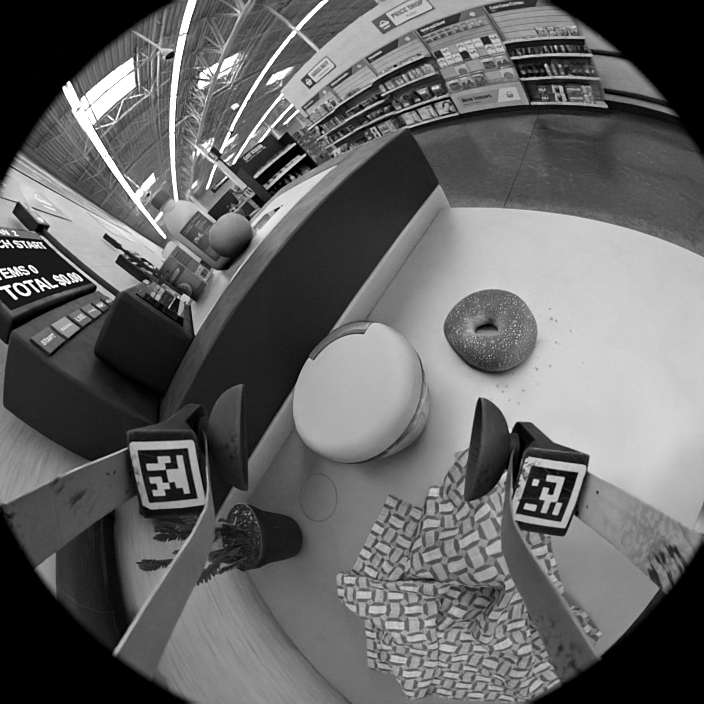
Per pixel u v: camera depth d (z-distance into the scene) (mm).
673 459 58
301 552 213
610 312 148
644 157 502
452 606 109
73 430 145
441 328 263
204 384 225
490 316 215
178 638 65
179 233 329
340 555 191
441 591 115
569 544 92
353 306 323
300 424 198
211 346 221
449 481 172
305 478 266
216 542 265
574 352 163
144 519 197
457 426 202
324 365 215
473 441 98
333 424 178
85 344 204
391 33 1510
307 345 296
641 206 552
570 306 180
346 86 2992
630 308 133
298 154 2862
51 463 109
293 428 320
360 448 160
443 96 2278
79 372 161
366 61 2237
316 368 220
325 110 3594
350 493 226
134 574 106
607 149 776
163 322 262
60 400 130
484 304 217
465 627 91
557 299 192
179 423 52
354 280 310
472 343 208
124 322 220
